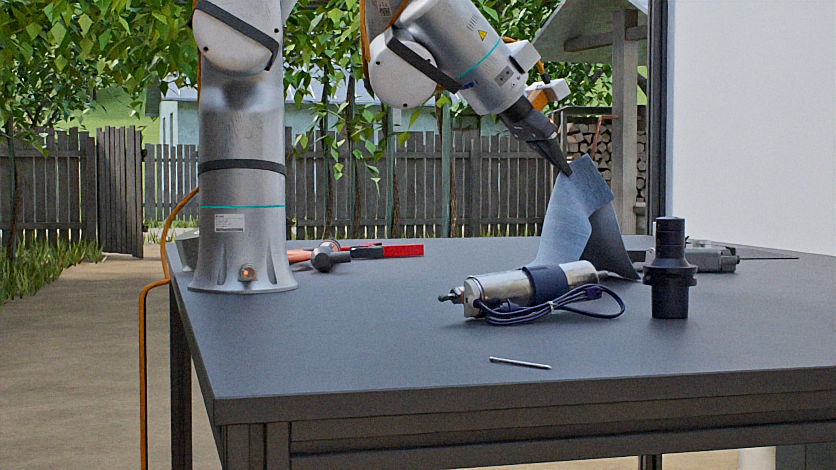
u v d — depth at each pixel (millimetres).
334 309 1335
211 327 1181
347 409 842
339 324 1205
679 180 2798
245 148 1512
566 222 1636
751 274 1790
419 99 1576
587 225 1629
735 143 2532
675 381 912
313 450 858
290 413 831
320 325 1197
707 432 933
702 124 2680
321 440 850
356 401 844
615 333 1138
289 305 1375
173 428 2560
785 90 2333
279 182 1551
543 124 1600
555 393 885
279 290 1530
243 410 822
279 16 1450
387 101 1575
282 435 840
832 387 951
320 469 849
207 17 1432
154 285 1547
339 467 853
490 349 1036
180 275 1770
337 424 851
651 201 2865
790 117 2316
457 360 976
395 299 1440
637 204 7005
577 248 1610
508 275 1253
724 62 2575
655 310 1260
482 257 2142
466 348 1042
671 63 2832
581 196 1679
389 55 1551
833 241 2177
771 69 2384
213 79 1547
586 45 6892
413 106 1582
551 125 1601
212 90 1541
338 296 1474
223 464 862
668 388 911
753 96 2455
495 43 1570
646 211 2895
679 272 1238
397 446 876
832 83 2174
